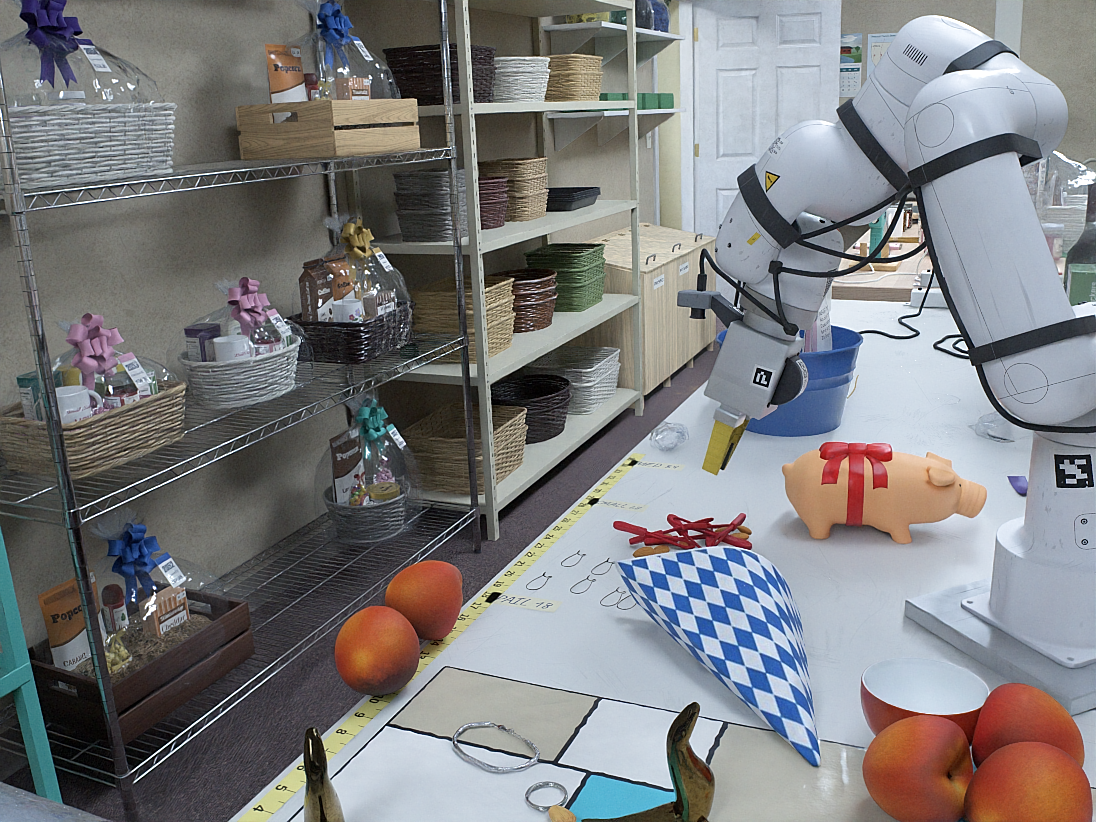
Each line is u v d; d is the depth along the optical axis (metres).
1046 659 0.821
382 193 3.442
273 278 2.959
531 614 0.976
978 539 1.093
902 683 0.770
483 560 3.247
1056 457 0.816
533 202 3.784
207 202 2.686
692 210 7.001
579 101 3.762
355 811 0.702
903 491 1.076
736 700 0.818
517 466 3.718
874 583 1.006
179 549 2.691
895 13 6.892
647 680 0.854
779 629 0.825
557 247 4.508
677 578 0.901
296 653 2.720
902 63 0.840
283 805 0.713
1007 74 0.765
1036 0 6.524
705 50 6.635
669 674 0.861
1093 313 0.769
